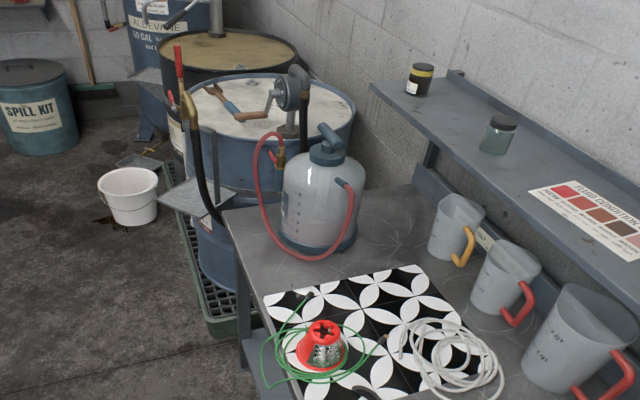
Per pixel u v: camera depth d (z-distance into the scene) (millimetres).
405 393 923
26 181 2769
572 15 925
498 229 1225
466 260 1154
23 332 1935
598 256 701
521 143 980
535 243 1131
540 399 937
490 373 972
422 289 1154
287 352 977
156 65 2677
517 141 986
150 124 3165
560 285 1073
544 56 1004
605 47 875
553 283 1076
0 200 2609
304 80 1287
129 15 2548
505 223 1214
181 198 1531
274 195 1601
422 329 1047
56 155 3018
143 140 3229
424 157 1501
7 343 1887
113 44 3146
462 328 1055
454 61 1278
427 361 971
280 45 2232
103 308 2065
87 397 1732
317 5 2024
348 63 1859
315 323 941
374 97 1720
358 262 1216
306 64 2277
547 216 774
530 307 979
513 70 1090
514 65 1084
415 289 1152
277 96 1392
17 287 2122
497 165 898
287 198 1157
